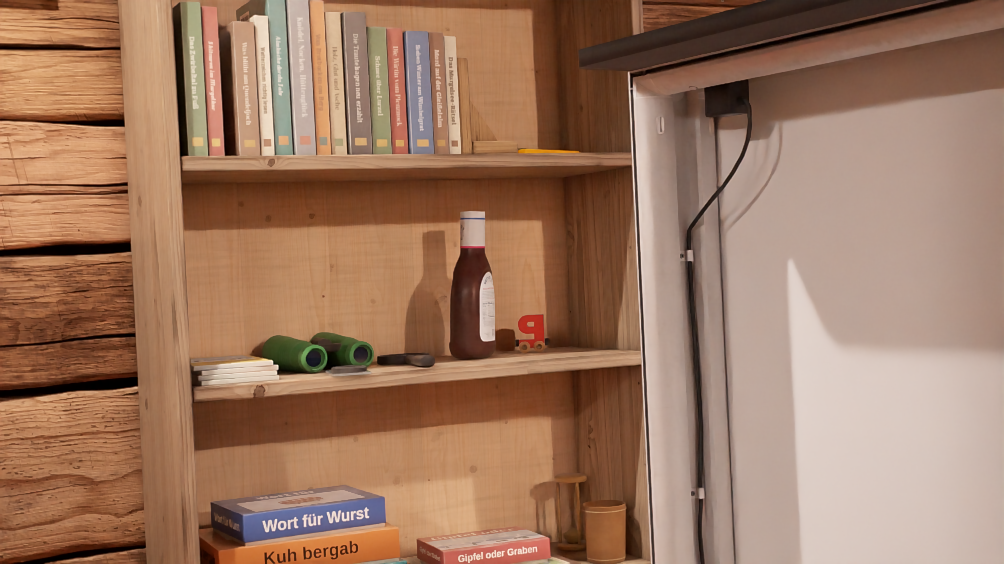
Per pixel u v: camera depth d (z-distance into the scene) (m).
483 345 2.262
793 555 1.282
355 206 2.324
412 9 2.372
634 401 2.309
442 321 2.390
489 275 2.300
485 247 2.426
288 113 2.035
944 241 1.123
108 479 2.164
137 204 2.115
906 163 1.151
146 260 2.076
